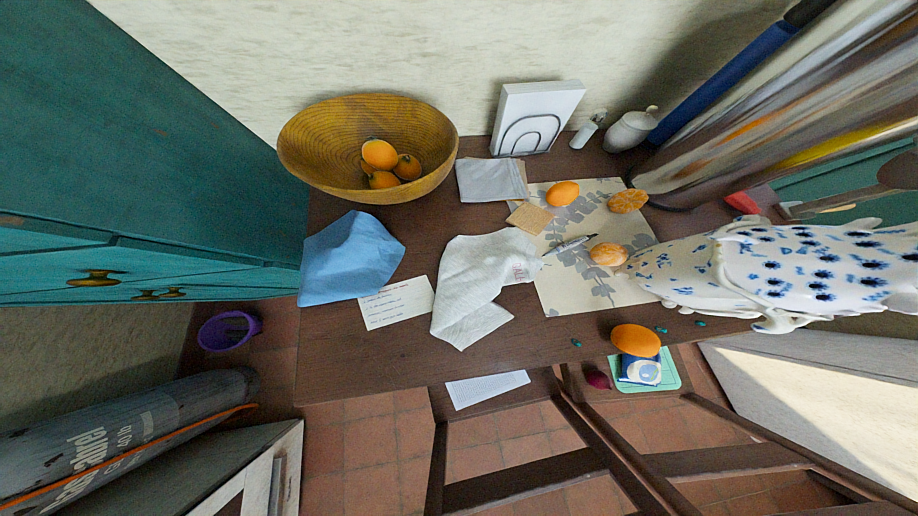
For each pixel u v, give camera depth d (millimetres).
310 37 243
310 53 257
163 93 240
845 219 773
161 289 405
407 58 276
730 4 262
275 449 647
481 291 275
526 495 304
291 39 242
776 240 185
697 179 291
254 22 225
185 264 267
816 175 817
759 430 399
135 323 715
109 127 194
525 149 395
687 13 265
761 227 200
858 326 841
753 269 183
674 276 233
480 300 276
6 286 265
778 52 202
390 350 266
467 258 301
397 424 822
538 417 852
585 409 481
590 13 253
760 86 209
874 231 162
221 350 812
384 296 290
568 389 553
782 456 347
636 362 504
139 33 222
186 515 434
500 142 363
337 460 773
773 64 201
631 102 393
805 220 859
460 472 777
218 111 300
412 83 308
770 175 253
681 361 550
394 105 301
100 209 179
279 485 612
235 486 524
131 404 545
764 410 768
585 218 355
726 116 237
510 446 813
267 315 950
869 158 713
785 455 349
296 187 433
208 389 678
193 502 470
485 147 408
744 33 298
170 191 228
